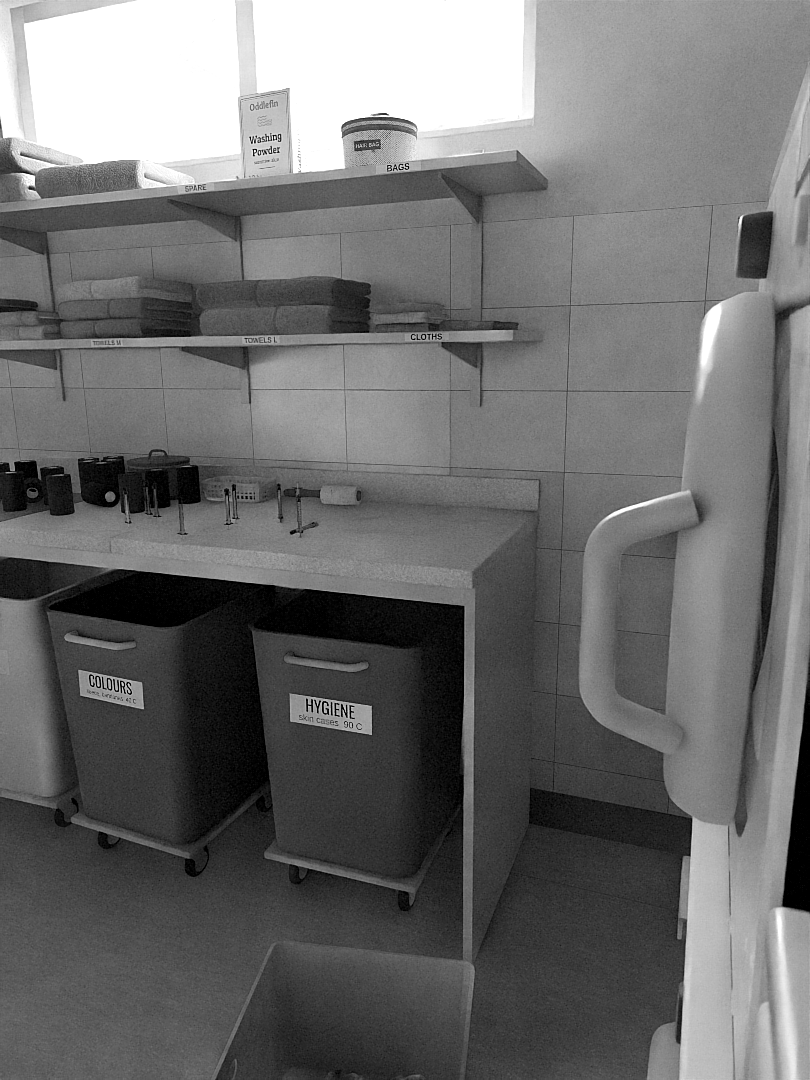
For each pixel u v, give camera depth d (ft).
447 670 6.148
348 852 5.990
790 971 0.850
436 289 6.495
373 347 6.808
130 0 7.202
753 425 1.305
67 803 7.238
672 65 5.536
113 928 6.017
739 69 5.398
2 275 8.109
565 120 5.862
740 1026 1.293
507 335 5.321
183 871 6.662
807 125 1.120
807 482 0.985
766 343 1.392
